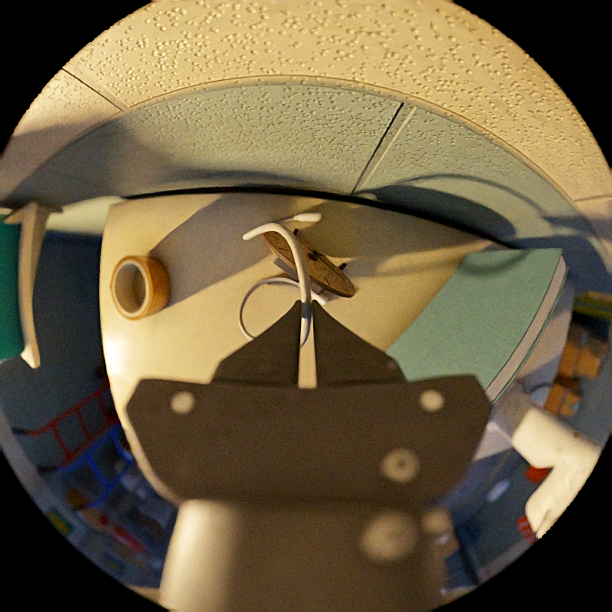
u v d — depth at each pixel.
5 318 0.132
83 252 1.119
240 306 0.284
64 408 0.867
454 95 0.065
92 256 1.228
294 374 0.075
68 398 0.936
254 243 0.296
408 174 0.188
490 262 0.215
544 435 0.163
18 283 0.165
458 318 0.213
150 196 0.319
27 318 0.180
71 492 0.507
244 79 0.083
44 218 0.236
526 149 0.071
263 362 0.077
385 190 0.246
